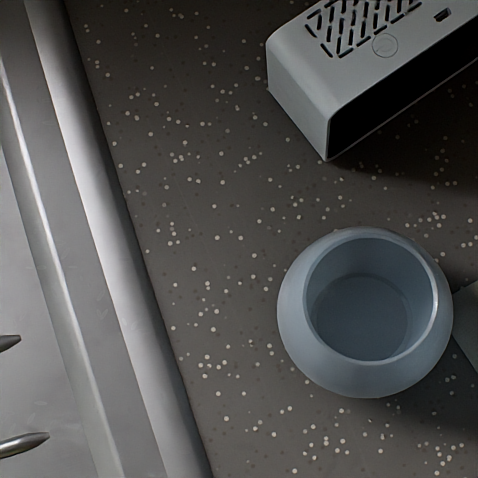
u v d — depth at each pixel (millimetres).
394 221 511
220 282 509
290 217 514
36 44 535
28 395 505
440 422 491
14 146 527
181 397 495
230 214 515
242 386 498
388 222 511
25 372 508
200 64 532
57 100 528
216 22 536
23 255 520
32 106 529
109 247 510
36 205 518
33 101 529
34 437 500
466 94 523
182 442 490
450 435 489
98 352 502
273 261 510
